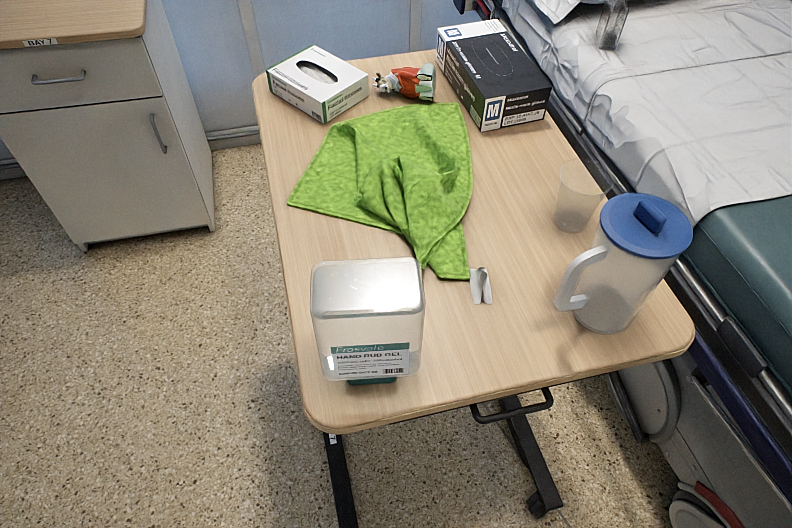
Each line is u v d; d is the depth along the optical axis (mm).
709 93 1231
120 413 1542
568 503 1402
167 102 1542
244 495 1408
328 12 1935
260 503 1396
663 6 1469
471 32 1073
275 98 1051
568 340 725
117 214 1775
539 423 1531
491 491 1418
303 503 1397
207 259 1884
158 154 1640
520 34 1583
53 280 1825
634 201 642
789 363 901
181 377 1610
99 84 1443
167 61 1653
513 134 989
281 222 852
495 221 856
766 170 1073
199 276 1839
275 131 989
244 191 2091
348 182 903
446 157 902
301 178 905
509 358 707
